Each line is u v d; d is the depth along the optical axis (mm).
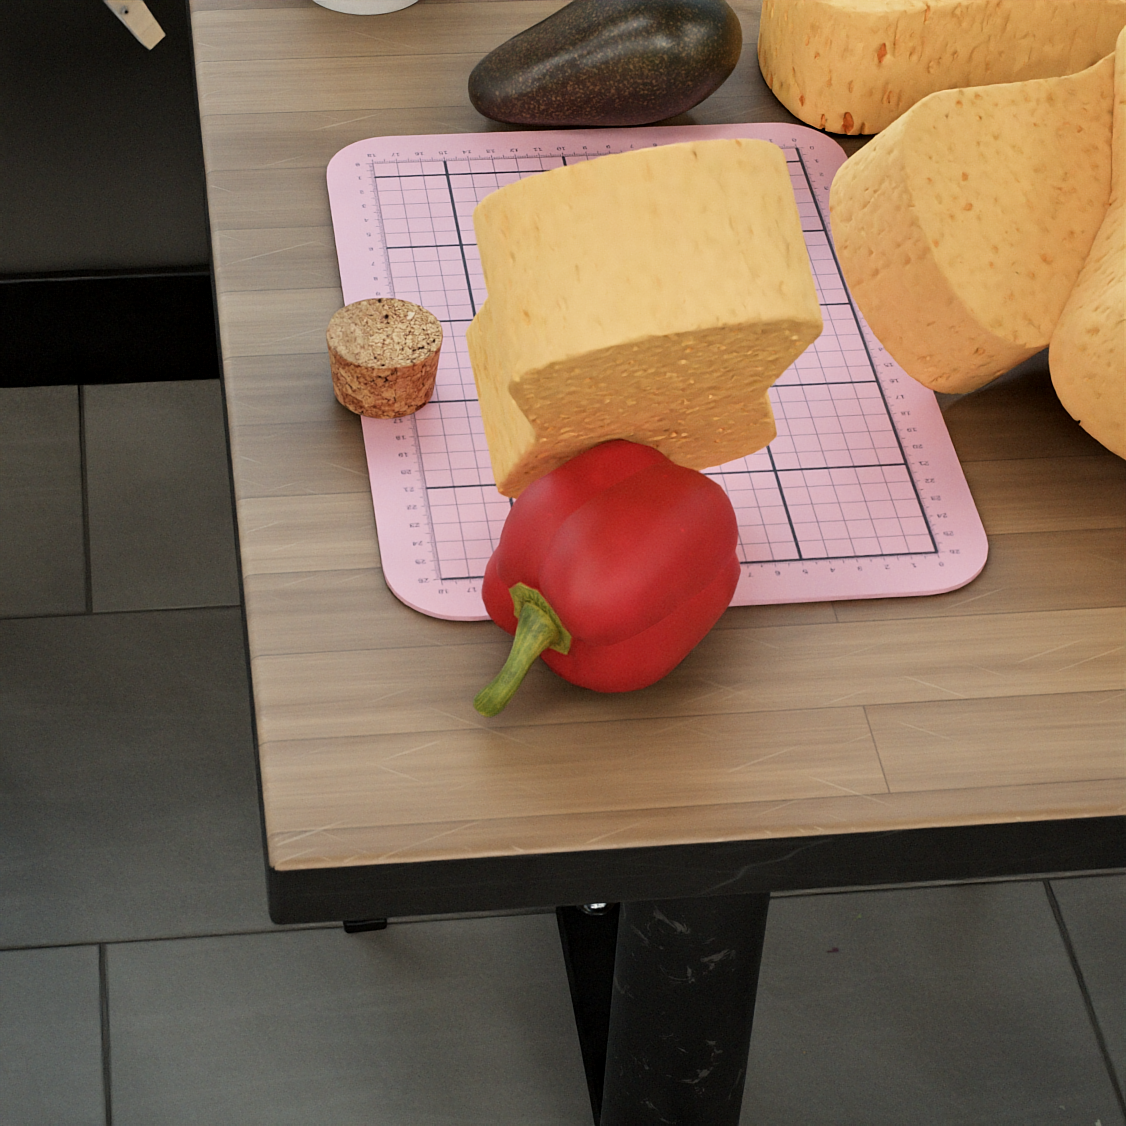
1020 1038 1935
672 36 1283
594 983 1905
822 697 1068
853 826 1023
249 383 1184
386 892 1011
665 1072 1633
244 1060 1893
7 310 2328
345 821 1013
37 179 2272
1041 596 1112
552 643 1041
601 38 1287
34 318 2336
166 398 2378
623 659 1029
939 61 1316
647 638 1030
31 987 1929
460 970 1956
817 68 1312
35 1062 1885
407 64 1359
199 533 2261
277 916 1012
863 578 1111
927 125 1152
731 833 1017
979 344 1150
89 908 1981
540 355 960
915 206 1141
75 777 2067
